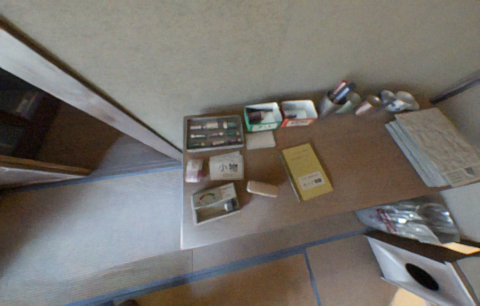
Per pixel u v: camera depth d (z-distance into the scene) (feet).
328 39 1.089
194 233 1.070
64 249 2.843
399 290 3.017
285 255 3.108
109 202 3.256
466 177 1.274
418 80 1.863
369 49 1.246
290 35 1.009
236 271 2.924
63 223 3.020
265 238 3.214
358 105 1.588
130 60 0.982
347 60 1.323
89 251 2.862
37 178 3.025
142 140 2.035
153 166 3.692
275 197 1.230
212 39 0.944
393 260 2.800
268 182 1.280
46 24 0.736
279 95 1.652
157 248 2.974
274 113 1.554
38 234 2.908
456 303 2.036
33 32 0.756
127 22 0.784
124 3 0.712
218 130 1.452
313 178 1.304
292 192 1.260
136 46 0.906
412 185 1.386
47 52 0.853
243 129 1.495
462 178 1.266
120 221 3.120
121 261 2.839
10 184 3.082
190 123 1.454
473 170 1.312
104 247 2.909
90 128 3.980
